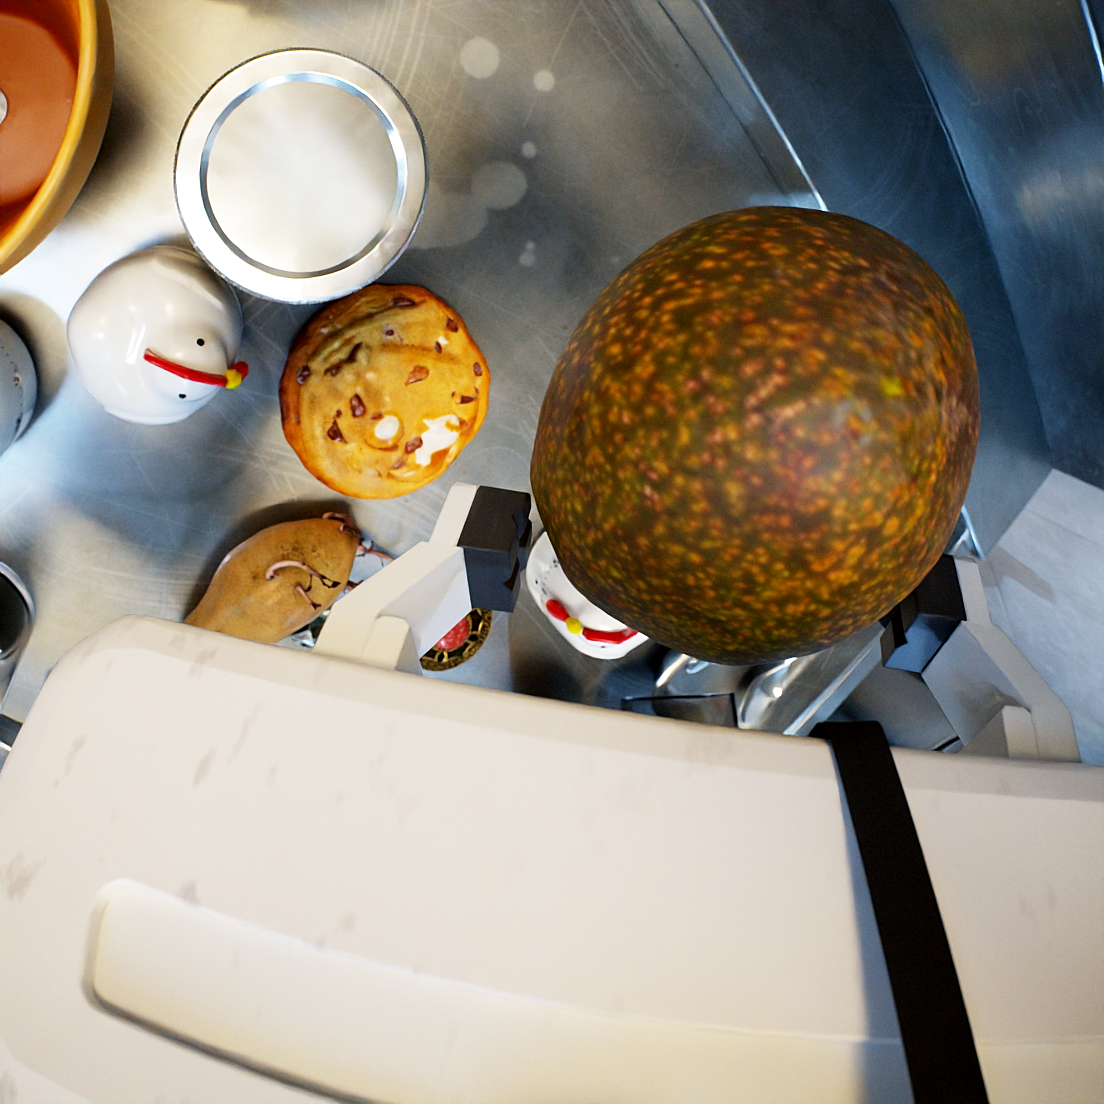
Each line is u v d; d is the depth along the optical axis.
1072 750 0.093
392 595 0.112
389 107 0.175
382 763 0.085
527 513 0.133
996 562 0.926
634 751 0.087
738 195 0.373
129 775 0.081
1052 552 0.758
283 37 0.253
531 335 0.361
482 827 0.080
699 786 0.083
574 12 0.296
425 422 0.337
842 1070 0.063
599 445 0.094
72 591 0.313
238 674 0.092
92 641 0.095
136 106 0.241
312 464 0.330
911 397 0.079
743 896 0.074
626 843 0.079
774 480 0.081
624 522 0.094
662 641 0.117
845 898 0.074
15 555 0.294
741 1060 0.064
